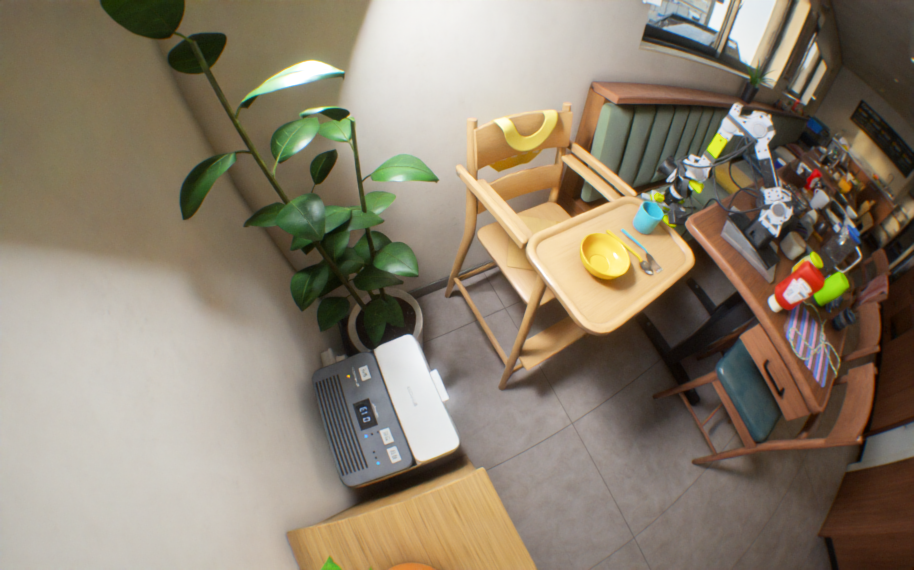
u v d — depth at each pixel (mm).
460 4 448
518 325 1276
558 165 839
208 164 277
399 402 545
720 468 825
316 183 583
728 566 539
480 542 274
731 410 656
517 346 838
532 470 941
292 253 820
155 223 256
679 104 789
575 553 739
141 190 231
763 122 399
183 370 246
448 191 913
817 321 447
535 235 590
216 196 453
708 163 604
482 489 314
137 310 198
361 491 602
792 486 647
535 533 802
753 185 787
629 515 796
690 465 865
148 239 238
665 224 618
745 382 634
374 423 521
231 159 288
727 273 567
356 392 555
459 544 273
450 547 271
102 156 157
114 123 171
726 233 601
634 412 1031
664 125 864
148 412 167
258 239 631
